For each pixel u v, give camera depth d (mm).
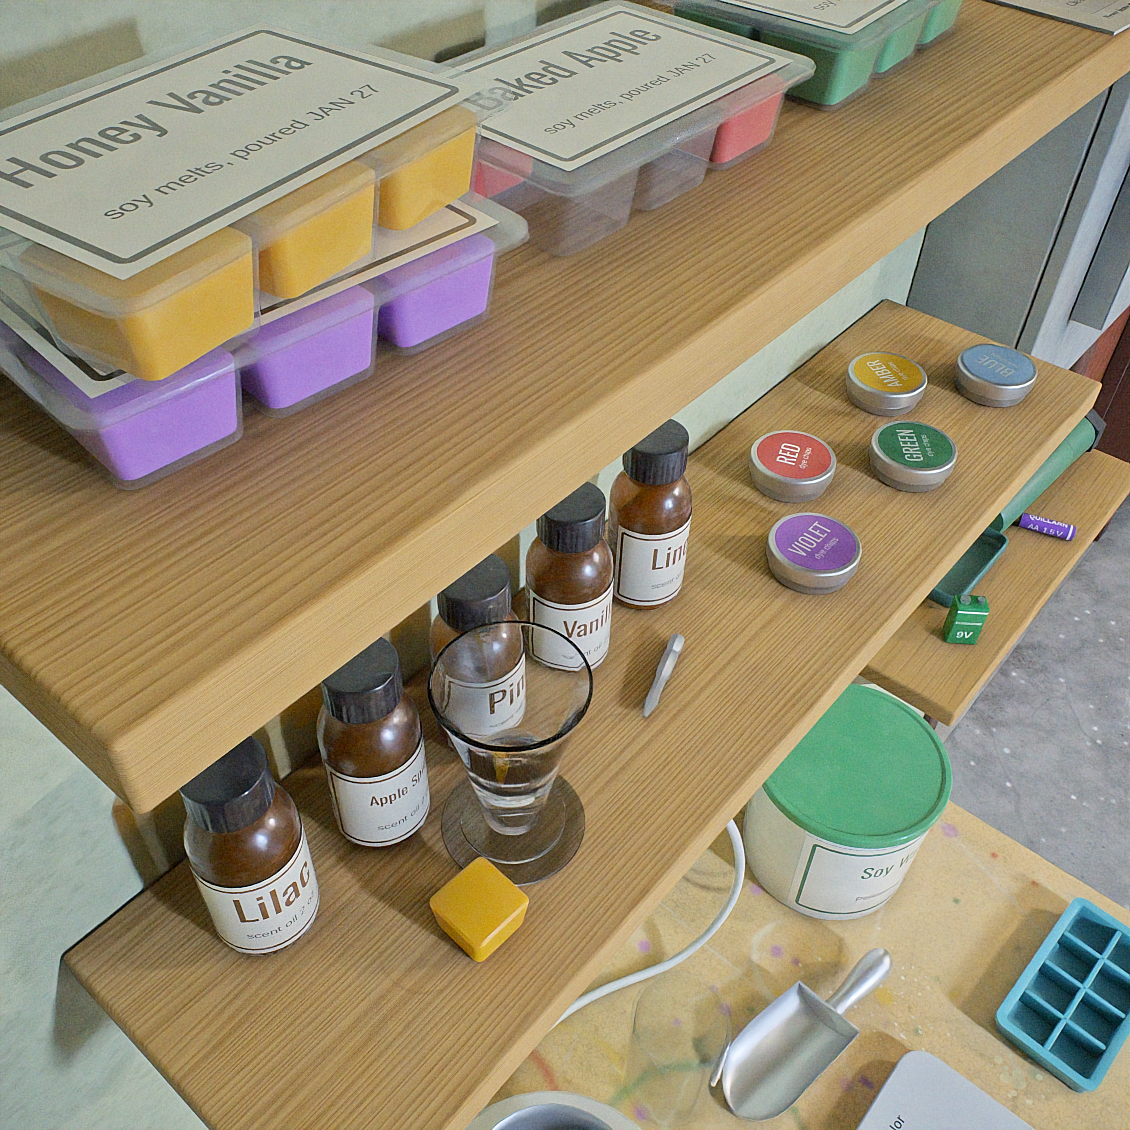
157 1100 513
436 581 206
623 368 232
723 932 892
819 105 331
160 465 201
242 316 192
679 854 444
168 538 192
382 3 321
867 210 284
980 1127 775
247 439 212
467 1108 377
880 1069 819
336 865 437
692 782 469
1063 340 803
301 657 185
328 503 199
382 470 206
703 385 254
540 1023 397
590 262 263
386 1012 396
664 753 479
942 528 587
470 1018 395
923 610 986
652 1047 826
